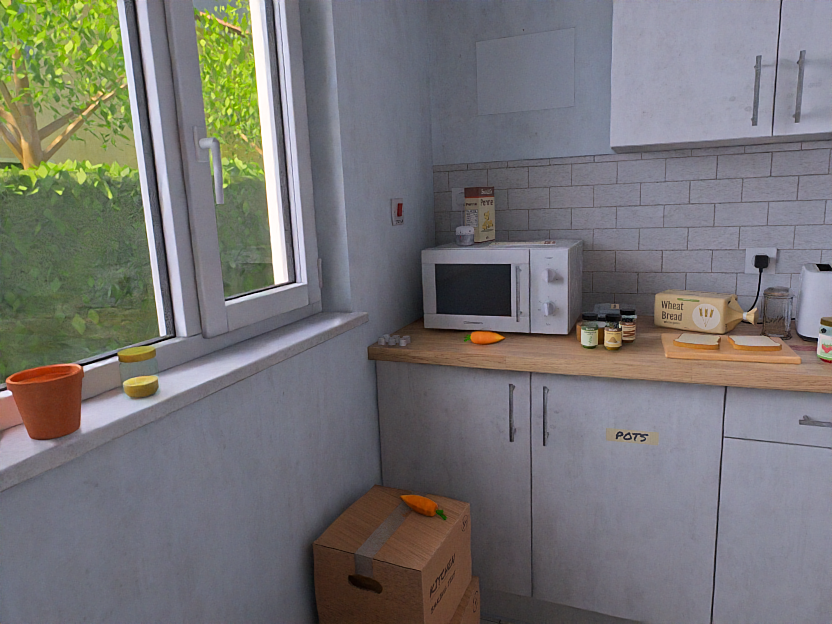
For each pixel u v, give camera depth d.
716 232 1.870
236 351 1.262
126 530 0.950
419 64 2.041
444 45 2.092
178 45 1.114
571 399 1.568
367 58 1.678
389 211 1.849
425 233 2.145
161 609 1.025
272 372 1.304
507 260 1.741
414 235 2.048
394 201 1.860
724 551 1.492
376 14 1.722
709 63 1.515
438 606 1.361
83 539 0.878
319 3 1.499
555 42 1.951
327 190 1.594
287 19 1.436
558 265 1.687
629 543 1.583
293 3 1.457
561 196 2.030
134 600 0.970
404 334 1.869
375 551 1.344
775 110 1.480
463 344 1.712
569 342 1.683
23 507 0.792
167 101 1.121
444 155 2.169
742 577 1.488
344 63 1.557
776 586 1.461
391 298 1.884
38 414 0.800
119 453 0.933
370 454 1.778
